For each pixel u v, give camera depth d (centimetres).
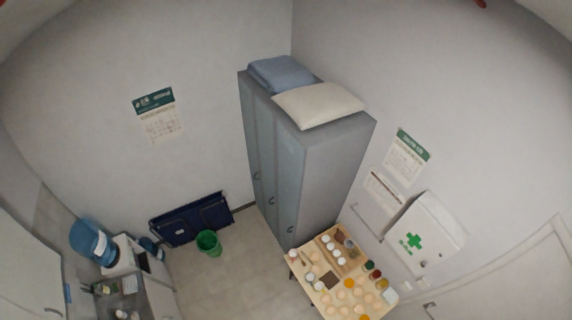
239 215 261.2
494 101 48.6
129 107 112.4
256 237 242.6
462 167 69.6
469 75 54.1
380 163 115.6
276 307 187.9
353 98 104.2
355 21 89.6
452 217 77.9
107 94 96.8
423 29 62.2
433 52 63.4
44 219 77.4
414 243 91.3
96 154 114.0
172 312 144.4
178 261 211.9
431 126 78.2
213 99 147.2
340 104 99.3
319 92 102.9
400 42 74.5
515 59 35.0
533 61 28.8
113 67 89.4
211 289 195.0
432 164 83.8
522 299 40.0
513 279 47.6
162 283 166.4
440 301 94.7
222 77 139.2
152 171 155.5
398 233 100.7
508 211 51.8
